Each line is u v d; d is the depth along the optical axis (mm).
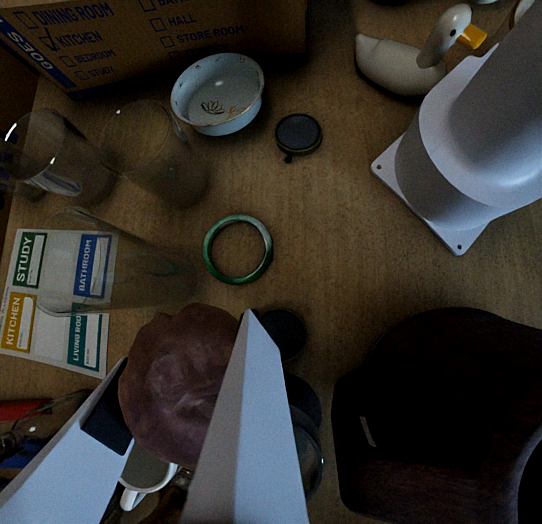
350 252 250
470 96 143
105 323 270
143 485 157
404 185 235
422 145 182
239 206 270
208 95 276
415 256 241
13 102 434
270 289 254
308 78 284
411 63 221
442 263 237
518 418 67
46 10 218
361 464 74
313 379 237
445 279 234
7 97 425
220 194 275
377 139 263
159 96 308
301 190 264
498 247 231
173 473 156
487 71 129
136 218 284
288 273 254
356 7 294
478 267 231
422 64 214
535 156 135
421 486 68
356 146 264
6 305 293
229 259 263
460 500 66
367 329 238
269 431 51
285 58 278
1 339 286
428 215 230
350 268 248
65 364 269
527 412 67
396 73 232
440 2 280
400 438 122
